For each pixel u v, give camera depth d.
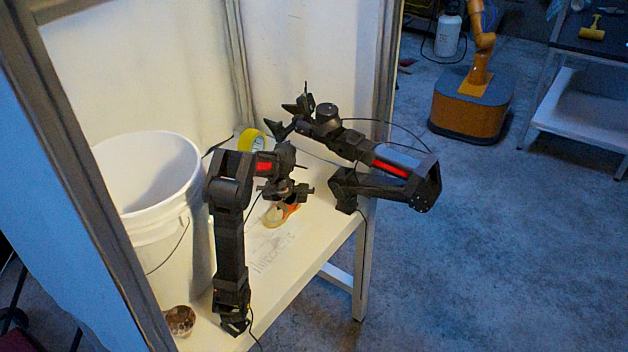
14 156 0.557
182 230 0.984
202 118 1.540
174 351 0.838
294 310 1.975
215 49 1.456
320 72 1.356
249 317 1.094
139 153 1.131
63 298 1.059
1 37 0.418
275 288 1.157
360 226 1.541
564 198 2.468
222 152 0.906
